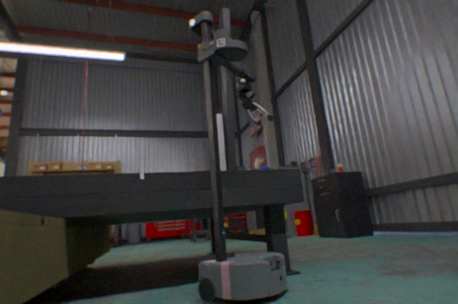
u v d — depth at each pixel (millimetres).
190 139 9069
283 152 6483
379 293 1109
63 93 8272
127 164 8279
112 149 8287
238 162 9349
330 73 4866
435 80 3098
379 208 3845
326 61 4953
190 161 8857
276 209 1736
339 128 4629
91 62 8764
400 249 2265
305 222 4850
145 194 1440
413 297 1022
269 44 7184
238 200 1576
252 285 1106
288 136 6288
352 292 1156
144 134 8648
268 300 1146
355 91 4275
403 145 3506
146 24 8133
